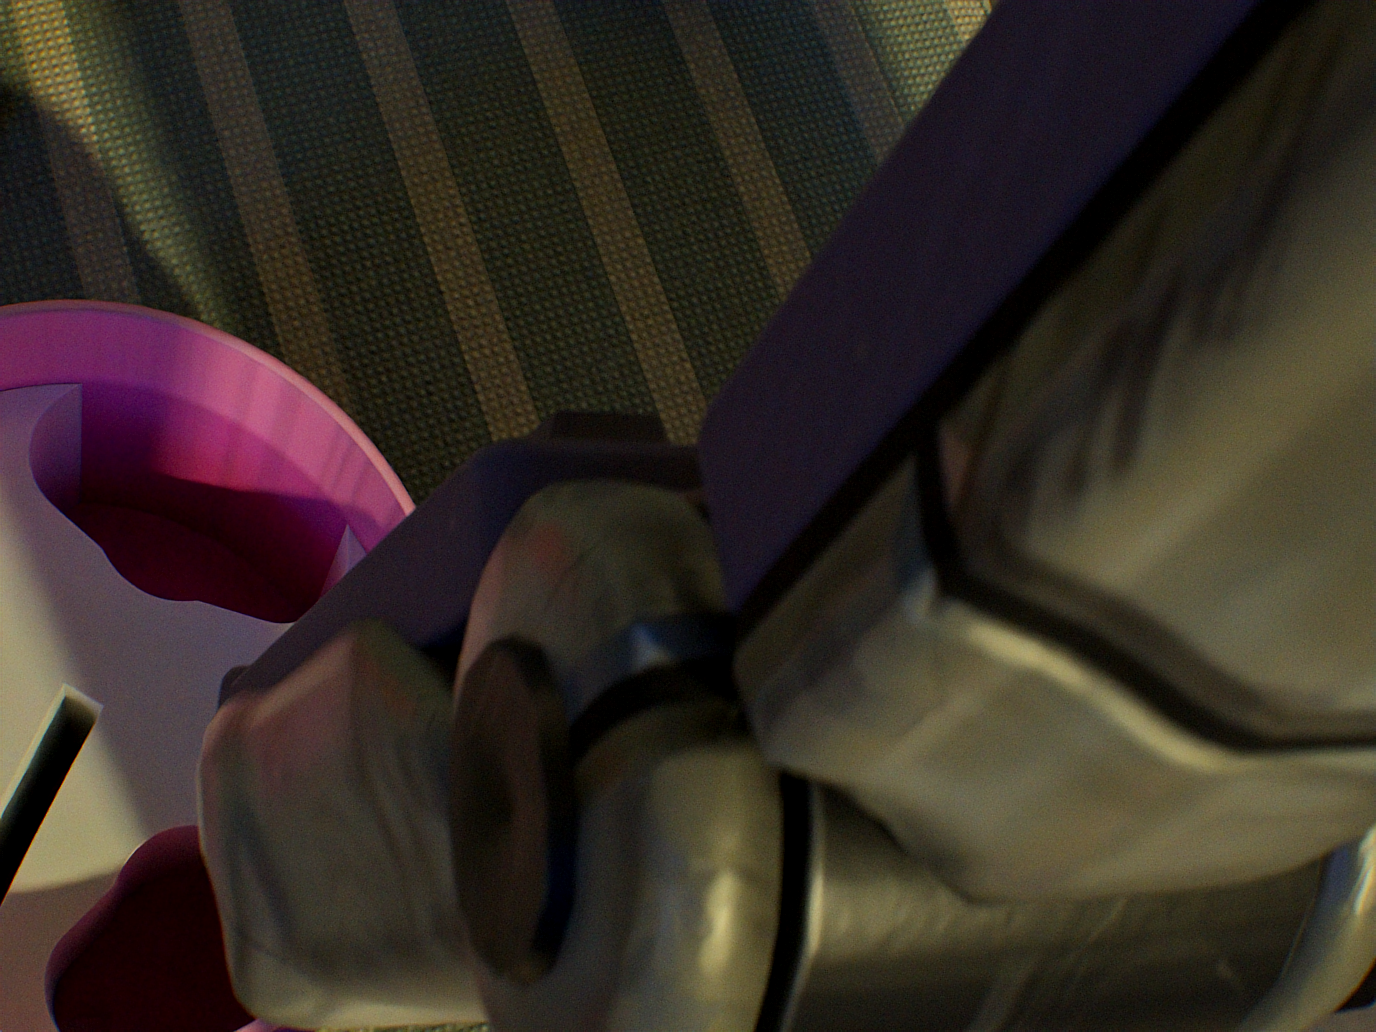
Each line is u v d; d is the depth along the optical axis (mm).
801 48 299
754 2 299
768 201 289
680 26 294
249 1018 228
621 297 278
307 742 53
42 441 208
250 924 62
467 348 269
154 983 226
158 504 239
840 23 303
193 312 259
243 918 63
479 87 281
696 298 281
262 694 62
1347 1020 111
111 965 226
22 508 197
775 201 290
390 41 279
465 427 265
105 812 190
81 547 197
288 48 274
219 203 265
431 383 266
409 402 264
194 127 267
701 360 278
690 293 281
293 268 265
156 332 189
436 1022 67
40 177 258
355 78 276
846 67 300
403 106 277
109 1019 224
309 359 262
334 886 54
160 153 264
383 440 262
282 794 56
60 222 257
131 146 263
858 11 304
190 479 227
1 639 192
